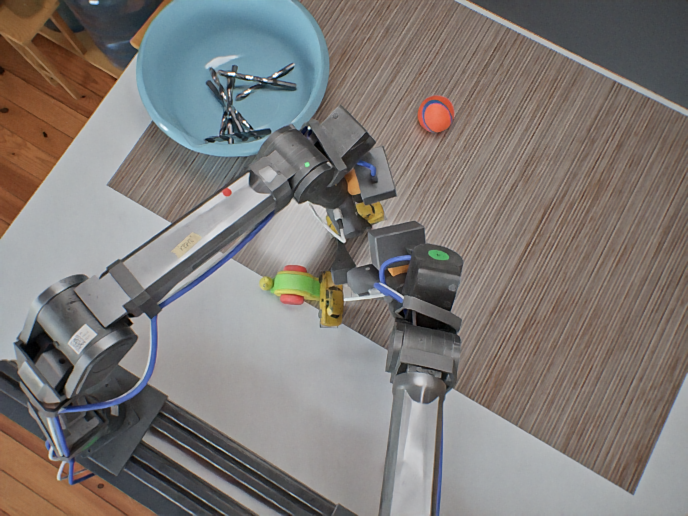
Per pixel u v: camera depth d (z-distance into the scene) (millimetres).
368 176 722
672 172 990
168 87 965
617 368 918
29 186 1769
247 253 960
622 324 934
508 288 947
